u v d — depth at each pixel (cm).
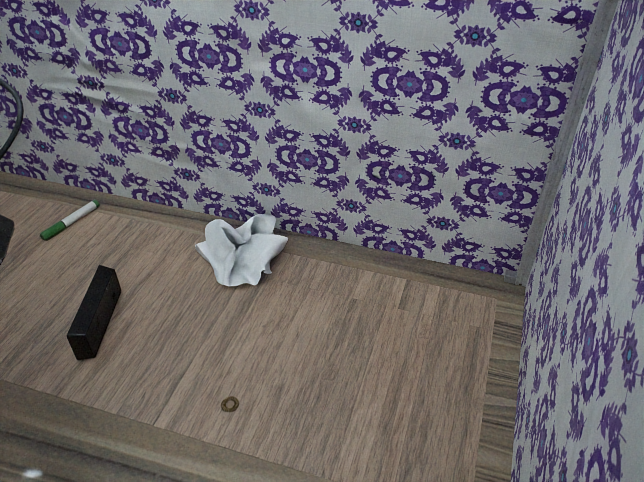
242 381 90.5
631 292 42.5
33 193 128.0
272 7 89.4
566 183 83.6
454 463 80.3
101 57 105.4
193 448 82.1
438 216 104.6
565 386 57.4
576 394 52.4
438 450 81.8
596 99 73.5
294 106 99.3
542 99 85.6
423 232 108.0
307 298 103.9
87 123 116.7
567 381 57.0
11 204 124.9
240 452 81.6
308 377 91.1
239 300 103.6
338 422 85.1
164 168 118.1
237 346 95.7
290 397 88.3
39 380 90.7
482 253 106.9
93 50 104.9
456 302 103.2
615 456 38.6
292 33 91.1
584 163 72.5
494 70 85.0
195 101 105.1
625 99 57.4
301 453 81.4
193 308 102.1
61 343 96.2
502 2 78.9
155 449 82.0
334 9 86.6
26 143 126.0
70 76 110.4
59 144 123.1
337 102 96.3
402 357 94.0
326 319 100.2
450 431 84.0
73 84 111.4
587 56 78.1
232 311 101.6
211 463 80.4
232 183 114.9
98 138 118.4
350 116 97.2
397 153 99.0
